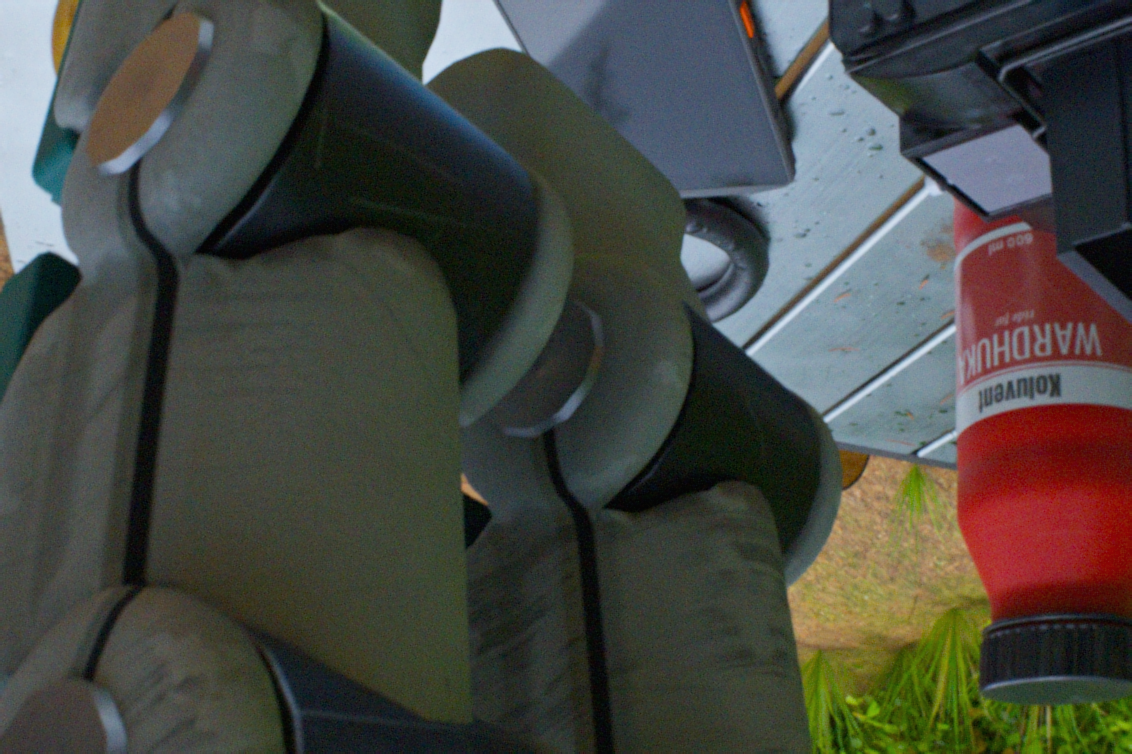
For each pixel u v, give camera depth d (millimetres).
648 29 419
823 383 709
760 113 456
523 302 60
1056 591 390
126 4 64
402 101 56
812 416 81
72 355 51
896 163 502
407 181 55
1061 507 390
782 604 68
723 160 488
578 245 80
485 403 61
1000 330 421
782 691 64
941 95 302
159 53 54
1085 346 404
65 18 400
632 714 62
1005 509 401
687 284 82
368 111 54
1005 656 393
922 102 309
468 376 60
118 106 55
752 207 546
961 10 290
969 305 439
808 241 567
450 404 52
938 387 698
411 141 55
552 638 65
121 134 53
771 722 62
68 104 62
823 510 77
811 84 461
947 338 641
